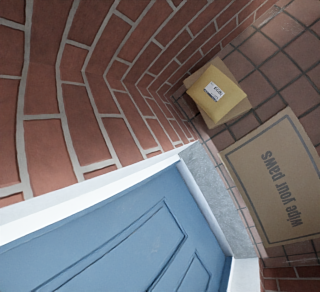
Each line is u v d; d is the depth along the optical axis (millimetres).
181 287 303
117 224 328
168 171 651
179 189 631
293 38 239
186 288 310
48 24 127
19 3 76
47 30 134
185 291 299
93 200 283
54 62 200
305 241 286
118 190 352
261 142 415
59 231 212
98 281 196
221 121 425
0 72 109
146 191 481
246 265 442
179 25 265
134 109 345
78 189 187
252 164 452
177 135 450
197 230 543
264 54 333
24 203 94
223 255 557
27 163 106
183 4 202
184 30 289
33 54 153
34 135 127
